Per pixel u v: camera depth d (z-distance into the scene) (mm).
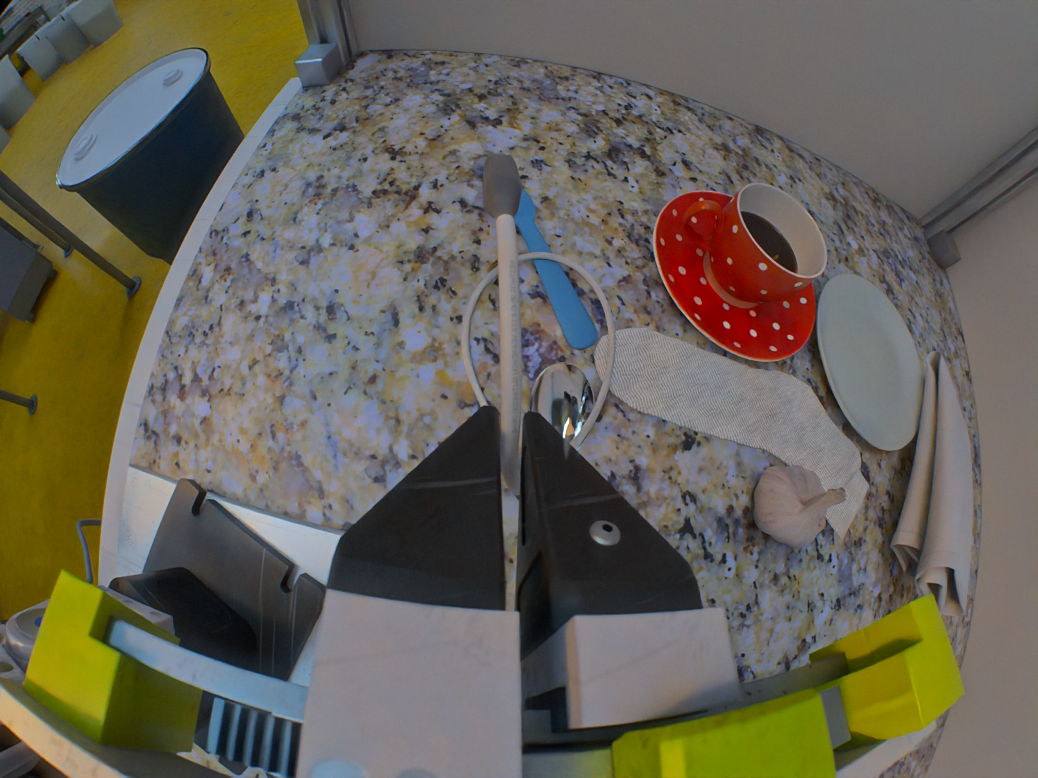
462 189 290
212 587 186
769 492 228
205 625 153
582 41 315
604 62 337
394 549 56
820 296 280
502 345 87
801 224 239
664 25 275
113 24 1461
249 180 278
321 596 195
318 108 304
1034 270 210
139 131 395
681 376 267
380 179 287
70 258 1004
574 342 263
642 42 302
